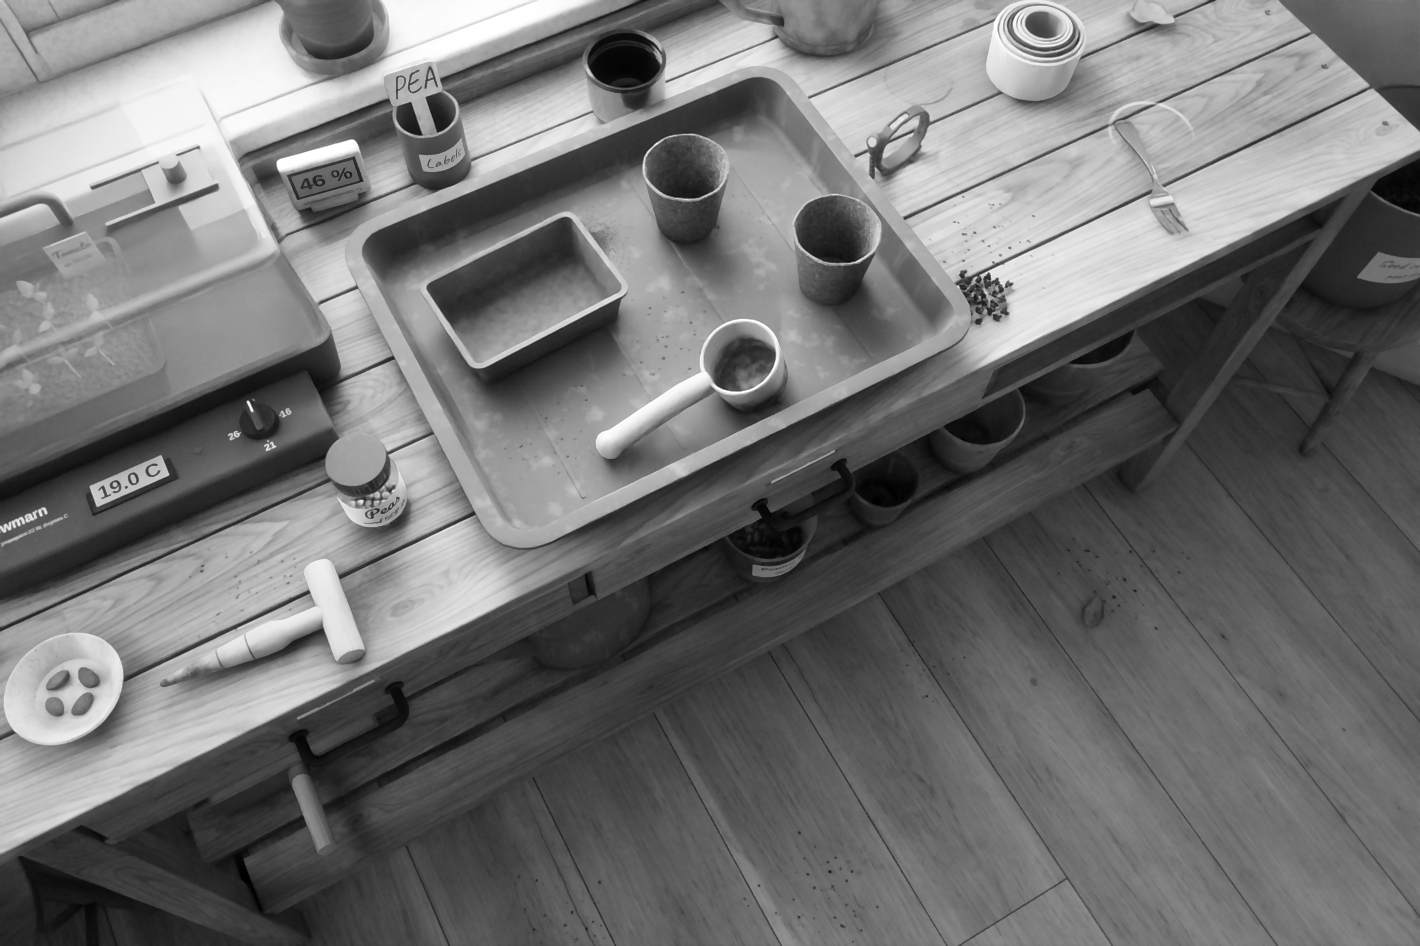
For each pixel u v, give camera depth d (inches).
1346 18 65.62
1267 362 83.71
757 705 72.51
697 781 70.44
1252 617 75.22
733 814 69.60
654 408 42.48
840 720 72.12
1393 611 75.46
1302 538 77.68
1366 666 73.83
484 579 41.36
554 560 41.69
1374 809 69.93
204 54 49.11
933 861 68.47
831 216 45.62
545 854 68.53
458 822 69.30
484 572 41.48
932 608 75.37
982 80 51.91
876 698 72.75
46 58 47.71
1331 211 54.37
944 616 75.14
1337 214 54.52
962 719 72.19
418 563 41.61
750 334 43.77
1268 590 76.04
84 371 42.05
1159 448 74.05
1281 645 74.41
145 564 41.72
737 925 66.87
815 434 44.00
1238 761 71.15
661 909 67.22
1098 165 49.80
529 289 46.49
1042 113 51.08
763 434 41.96
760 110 50.55
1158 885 67.95
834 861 68.44
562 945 66.35
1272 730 72.00
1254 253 54.51
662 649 64.58
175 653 40.17
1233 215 48.66
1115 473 79.73
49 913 66.95
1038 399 71.06
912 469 65.96
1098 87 51.76
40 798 37.94
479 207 47.42
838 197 44.88
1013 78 50.56
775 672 73.44
